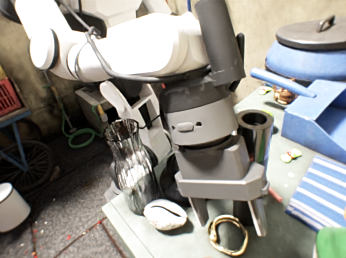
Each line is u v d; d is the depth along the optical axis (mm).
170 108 247
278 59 845
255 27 1357
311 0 1068
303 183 428
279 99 688
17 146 1530
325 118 585
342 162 460
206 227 395
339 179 426
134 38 236
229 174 242
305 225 370
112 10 630
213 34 222
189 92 230
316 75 737
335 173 436
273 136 568
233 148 238
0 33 1737
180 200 436
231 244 361
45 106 2152
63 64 370
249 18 1360
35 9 436
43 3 450
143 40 229
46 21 424
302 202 395
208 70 243
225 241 367
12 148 1511
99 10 594
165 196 461
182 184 281
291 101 672
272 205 406
